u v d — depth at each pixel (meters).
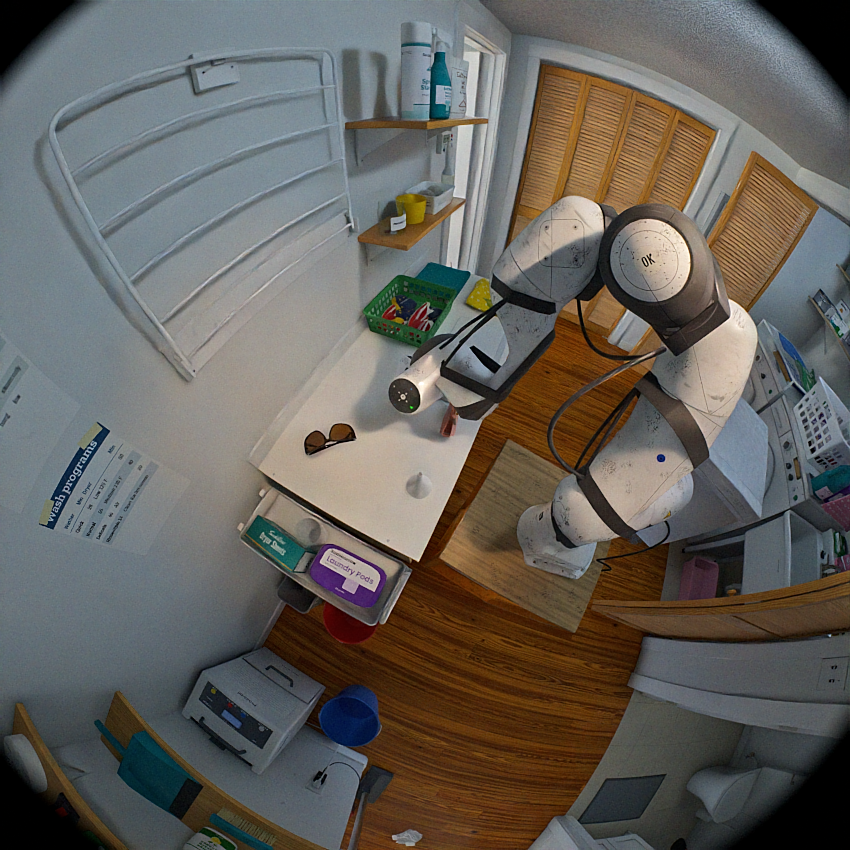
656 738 0.708
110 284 0.253
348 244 0.740
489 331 1.034
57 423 0.229
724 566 1.247
